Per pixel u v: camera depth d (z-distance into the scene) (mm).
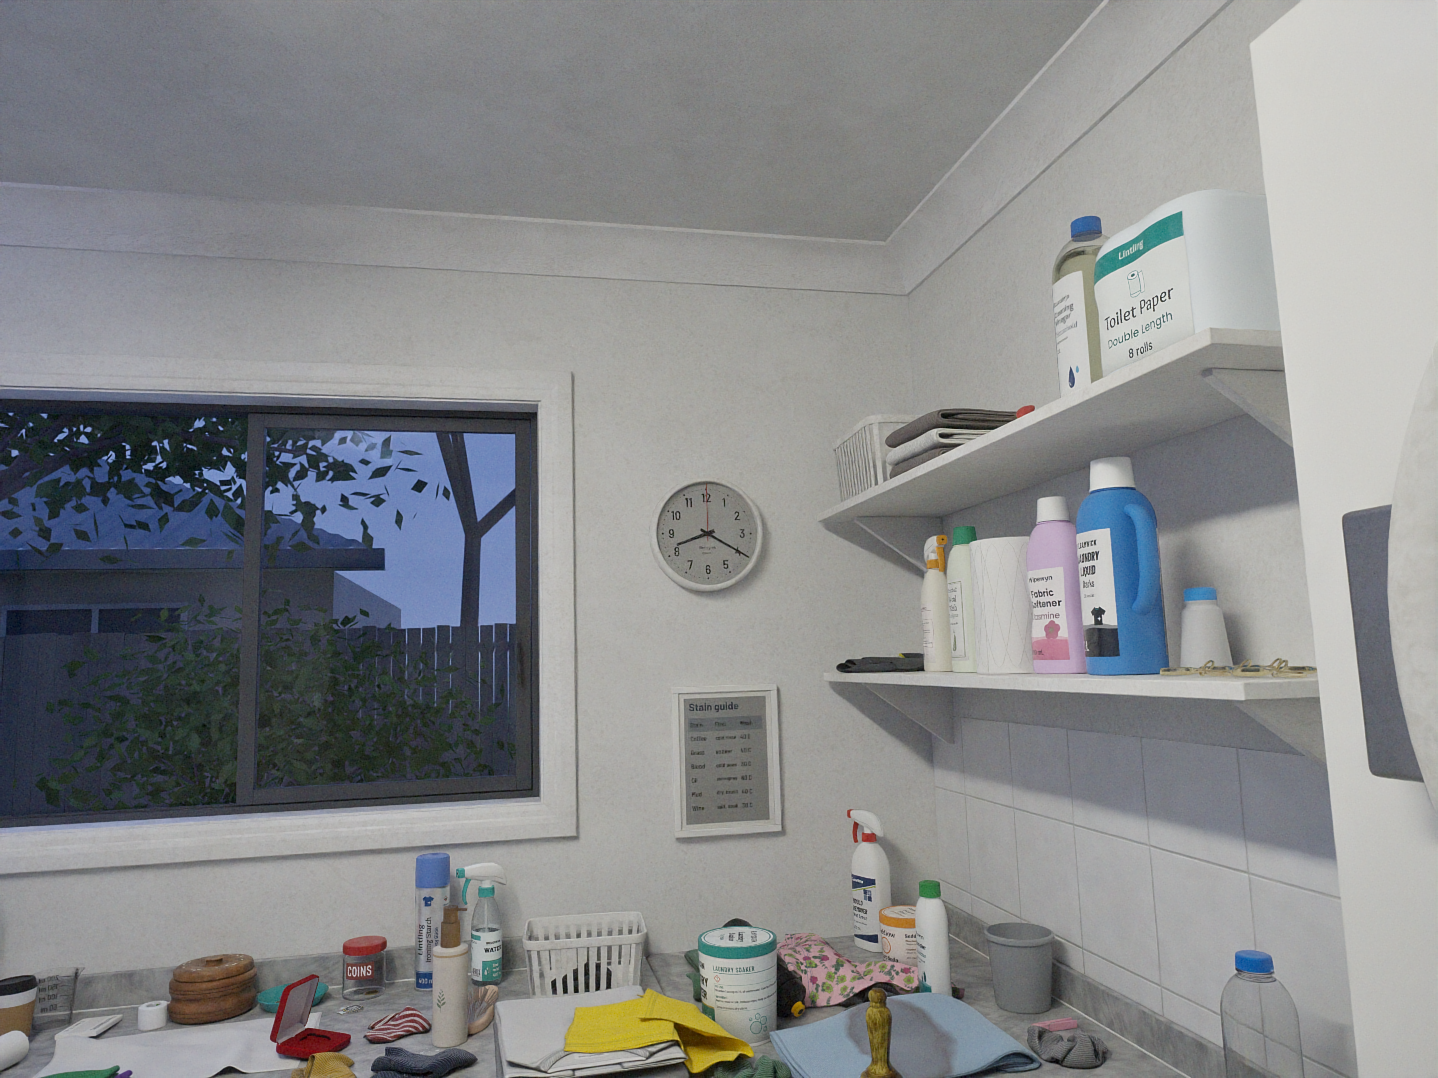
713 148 1806
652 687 2082
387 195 1949
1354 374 480
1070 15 1457
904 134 1777
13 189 1862
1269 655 1237
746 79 1594
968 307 2031
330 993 1823
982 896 1969
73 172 1825
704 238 2162
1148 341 1116
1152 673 1261
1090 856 1608
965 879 2041
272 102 1619
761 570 2167
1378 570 433
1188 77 1382
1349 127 482
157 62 1505
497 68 1545
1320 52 499
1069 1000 1645
